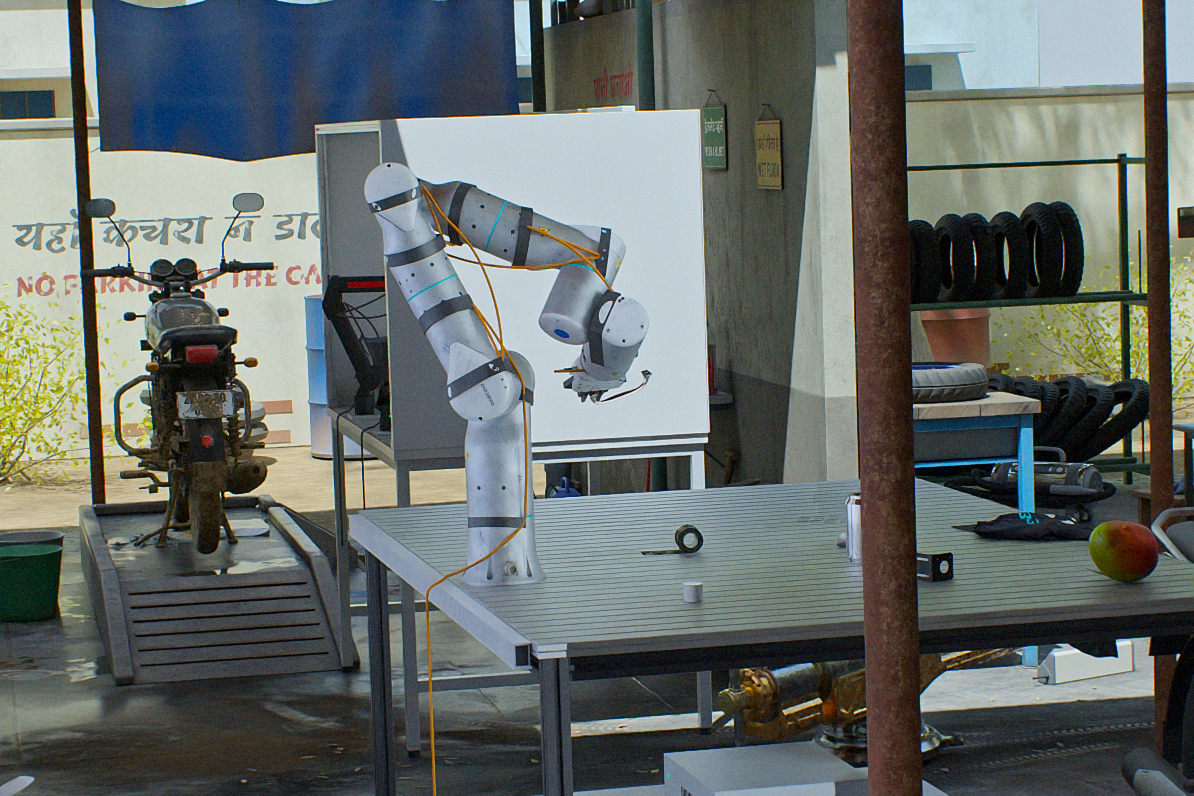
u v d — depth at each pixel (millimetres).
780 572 5531
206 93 12811
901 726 3286
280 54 12889
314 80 12985
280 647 9988
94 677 9856
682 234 8429
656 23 11100
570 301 5448
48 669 10038
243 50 12890
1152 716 8616
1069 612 5048
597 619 5069
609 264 5497
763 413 9884
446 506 6690
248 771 8299
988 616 5013
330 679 9672
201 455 10552
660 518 6357
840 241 9128
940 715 8748
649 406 8449
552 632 4953
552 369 8381
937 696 9037
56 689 9663
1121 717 8616
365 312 9745
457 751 8471
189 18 12774
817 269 9167
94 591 11097
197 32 12798
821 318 9152
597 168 8362
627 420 8439
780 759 6138
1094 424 13476
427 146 8255
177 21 12776
